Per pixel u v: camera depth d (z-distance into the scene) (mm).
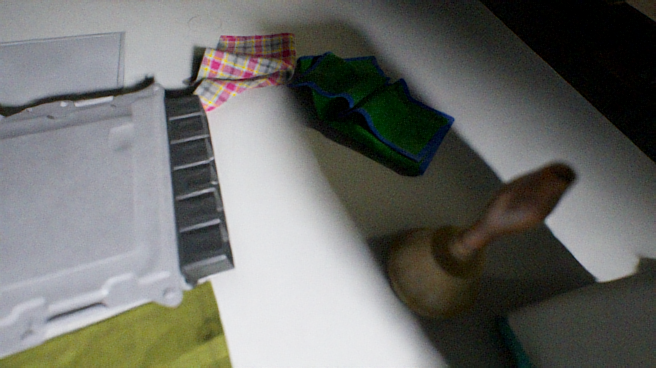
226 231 257
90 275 206
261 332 232
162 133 278
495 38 480
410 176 322
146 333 225
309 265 263
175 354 219
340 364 225
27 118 280
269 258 264
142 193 241
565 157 354
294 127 347
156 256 215
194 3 469
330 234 280
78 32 410
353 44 442
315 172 316
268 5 481
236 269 256
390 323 243
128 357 216
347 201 300
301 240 275
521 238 293
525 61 452
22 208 229
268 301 245
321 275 259
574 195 325
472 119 376
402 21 486
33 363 210
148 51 399
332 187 308
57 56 378
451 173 329
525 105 398
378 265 268
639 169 353
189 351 221
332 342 232
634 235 304
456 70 428
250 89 375
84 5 444
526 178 146
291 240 274
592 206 319
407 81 406
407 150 330
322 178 312
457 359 233
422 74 417
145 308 234
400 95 372
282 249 269
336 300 249
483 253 222
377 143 328
